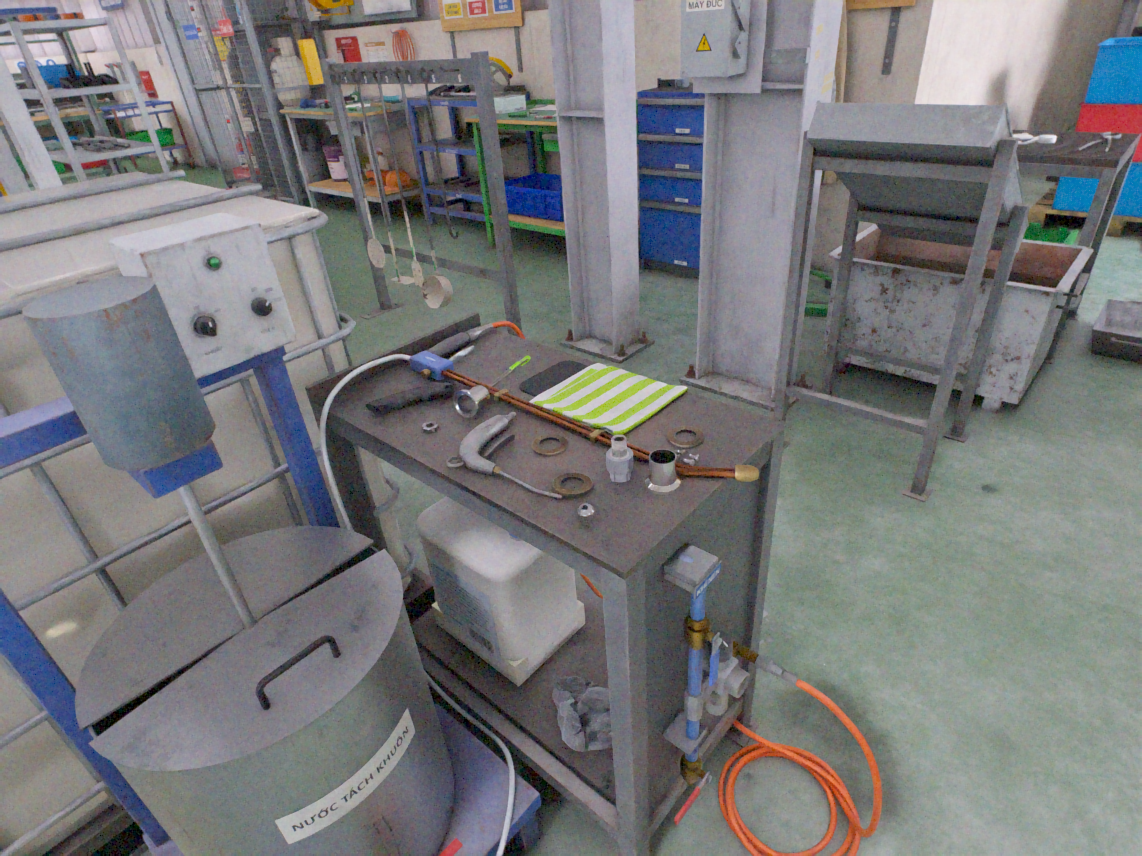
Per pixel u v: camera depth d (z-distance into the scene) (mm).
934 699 1496
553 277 4117
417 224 5480
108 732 808
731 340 2727
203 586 1015
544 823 1326
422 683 1060
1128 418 2379
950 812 1289
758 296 2553
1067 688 1495
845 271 2349
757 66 2060
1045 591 1736
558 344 3267
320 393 1223
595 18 2488
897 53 3153
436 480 1026
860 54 3256
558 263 4345
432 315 3717
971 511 2019
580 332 3233
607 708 1339
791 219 2232
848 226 2273
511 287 3005
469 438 1027
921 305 2465
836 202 3647
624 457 923
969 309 1754
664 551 862
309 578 1013
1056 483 2102
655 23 3878
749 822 1300
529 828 1251
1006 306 2280
